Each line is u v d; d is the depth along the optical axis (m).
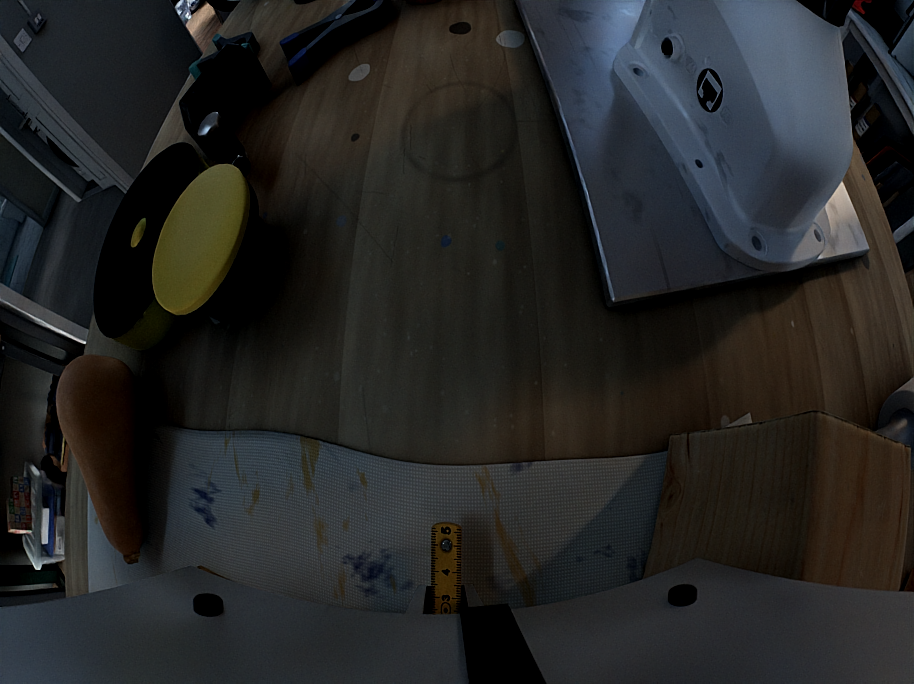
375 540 0.136
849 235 0.149
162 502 0.144
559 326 0.163
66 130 0.881
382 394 0.160
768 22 0.098
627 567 0.122
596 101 0.197
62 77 0.761
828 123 0.096
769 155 0.119
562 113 0.195
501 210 0.187
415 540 0.135
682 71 0.166
